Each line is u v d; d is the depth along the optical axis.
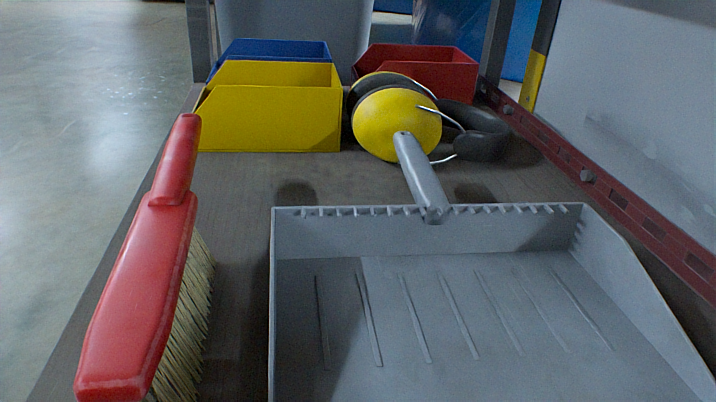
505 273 0.366
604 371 0.288
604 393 0.273
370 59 0.729
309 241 0.359
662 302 0.301
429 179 0.382
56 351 0.278
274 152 0.536
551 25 0.775
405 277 0.354
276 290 0.332
